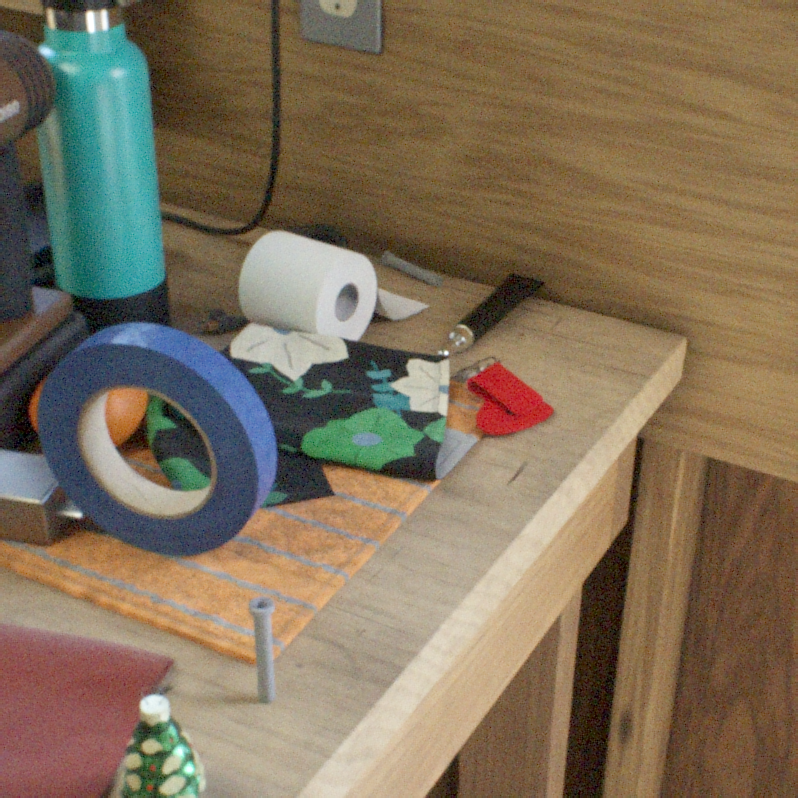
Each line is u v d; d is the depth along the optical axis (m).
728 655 1.288
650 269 1.038
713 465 1.200
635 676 1.245
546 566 0.981
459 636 0.775
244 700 0.691
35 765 0.638
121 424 0.846
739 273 1.008
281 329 0.967
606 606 1.326
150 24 1.137
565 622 1.132
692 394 1.071
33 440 0.881
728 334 1.034
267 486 0.755
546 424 0.928
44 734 0.656
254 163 1.155
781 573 1.220
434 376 0.947
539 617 0.998
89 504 0.777
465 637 0.785
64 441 0.759
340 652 0.725
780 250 0.986
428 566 0.790
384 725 0.711
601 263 1.054
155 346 0.714
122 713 0.672
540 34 0.991
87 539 0.790
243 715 0.682
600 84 0.988
